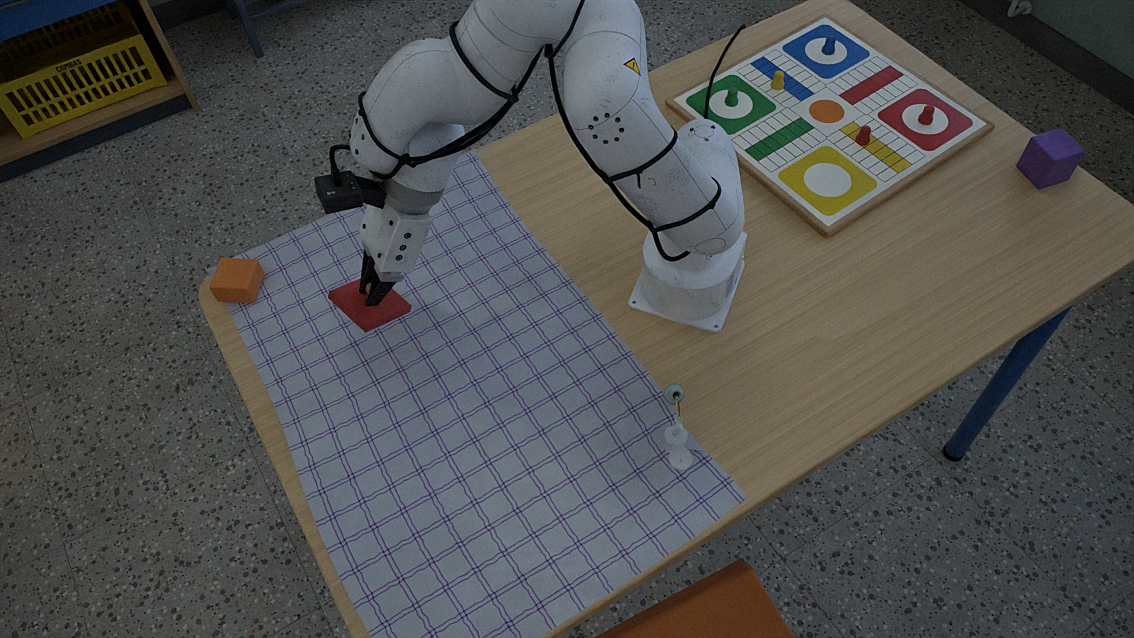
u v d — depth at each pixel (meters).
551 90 2.504
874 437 1.823
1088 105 2.376
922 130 1.327
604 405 1.085
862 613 1.615
